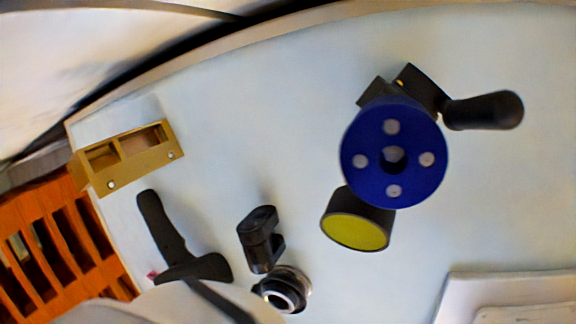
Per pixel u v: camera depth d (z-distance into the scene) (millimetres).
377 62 160
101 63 215
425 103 127
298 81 188
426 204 180
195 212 295
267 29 182
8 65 106
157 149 240
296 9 204
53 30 102
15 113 228
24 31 84
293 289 243
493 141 142
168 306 72
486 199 157
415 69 126
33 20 80
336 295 253
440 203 175
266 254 211
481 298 171
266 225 212
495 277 162
